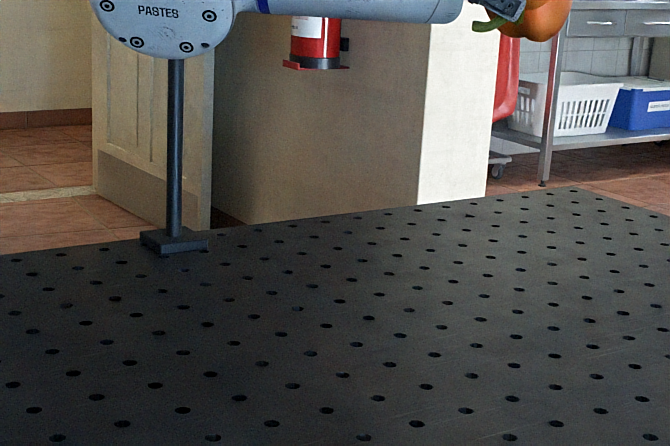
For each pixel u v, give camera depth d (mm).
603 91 5214
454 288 1143
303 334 991
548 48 5670
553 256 1278
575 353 984
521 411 857
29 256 1166
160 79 3829
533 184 5051
